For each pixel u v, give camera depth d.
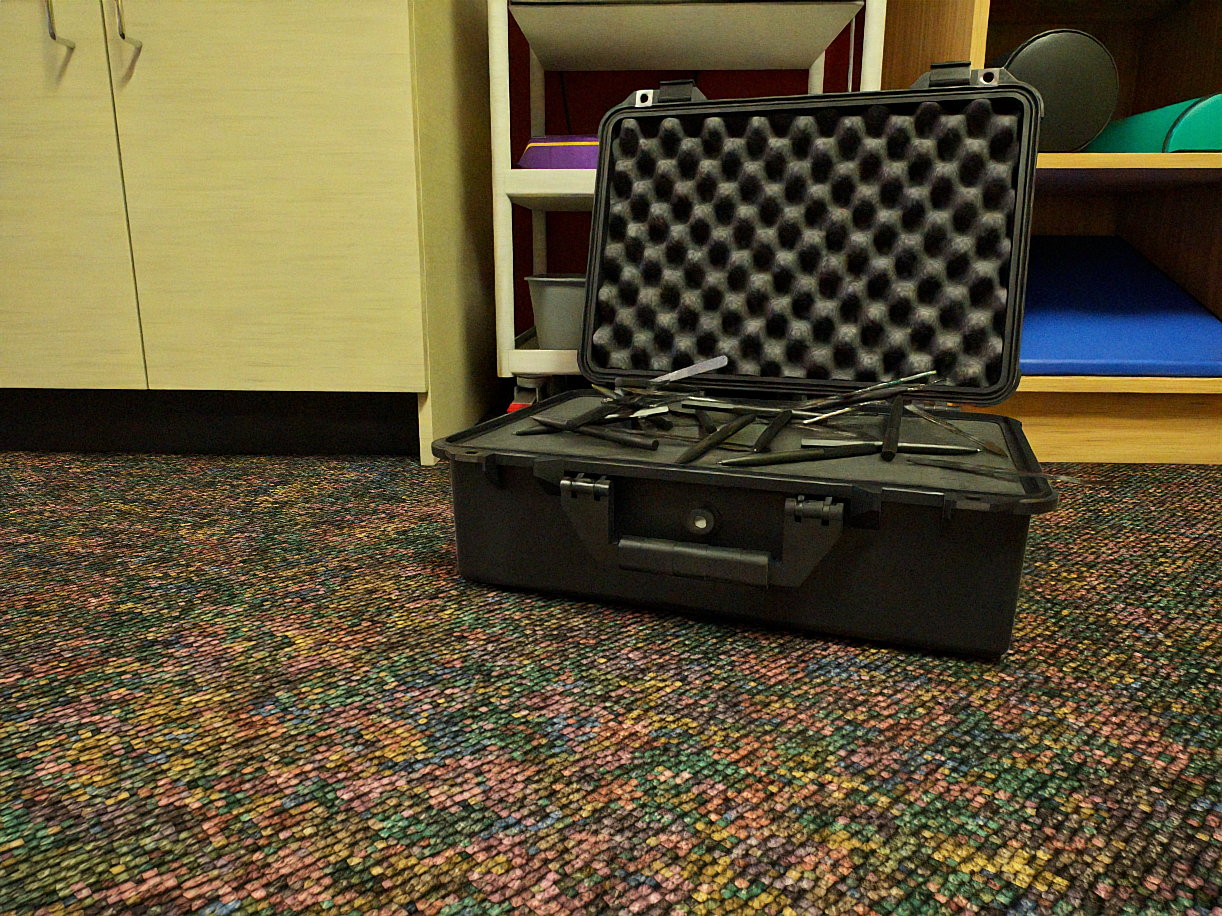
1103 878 0.394
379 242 1.070
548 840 0.419
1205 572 0.774
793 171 0.921
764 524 0.623
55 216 1.081
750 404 0.838
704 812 0.440
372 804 0.445
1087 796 0.454
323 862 0.403
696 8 1.098
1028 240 0.844
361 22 1.012
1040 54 1.058
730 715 0.532
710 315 0.962
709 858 0.406
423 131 1.077
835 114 0.920
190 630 0.649
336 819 0.434
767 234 0.927
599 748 0.496
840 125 0.917
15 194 1.077
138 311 1.108
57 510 0.949
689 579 0.655
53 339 1.118
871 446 0.686
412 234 1.065
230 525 0.899
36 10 1.026
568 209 1.469
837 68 1.515
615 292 0.994
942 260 0.880
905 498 0.572
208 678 0.576
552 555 0.692
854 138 0.914
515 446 0.717
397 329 1.094
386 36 1.014
